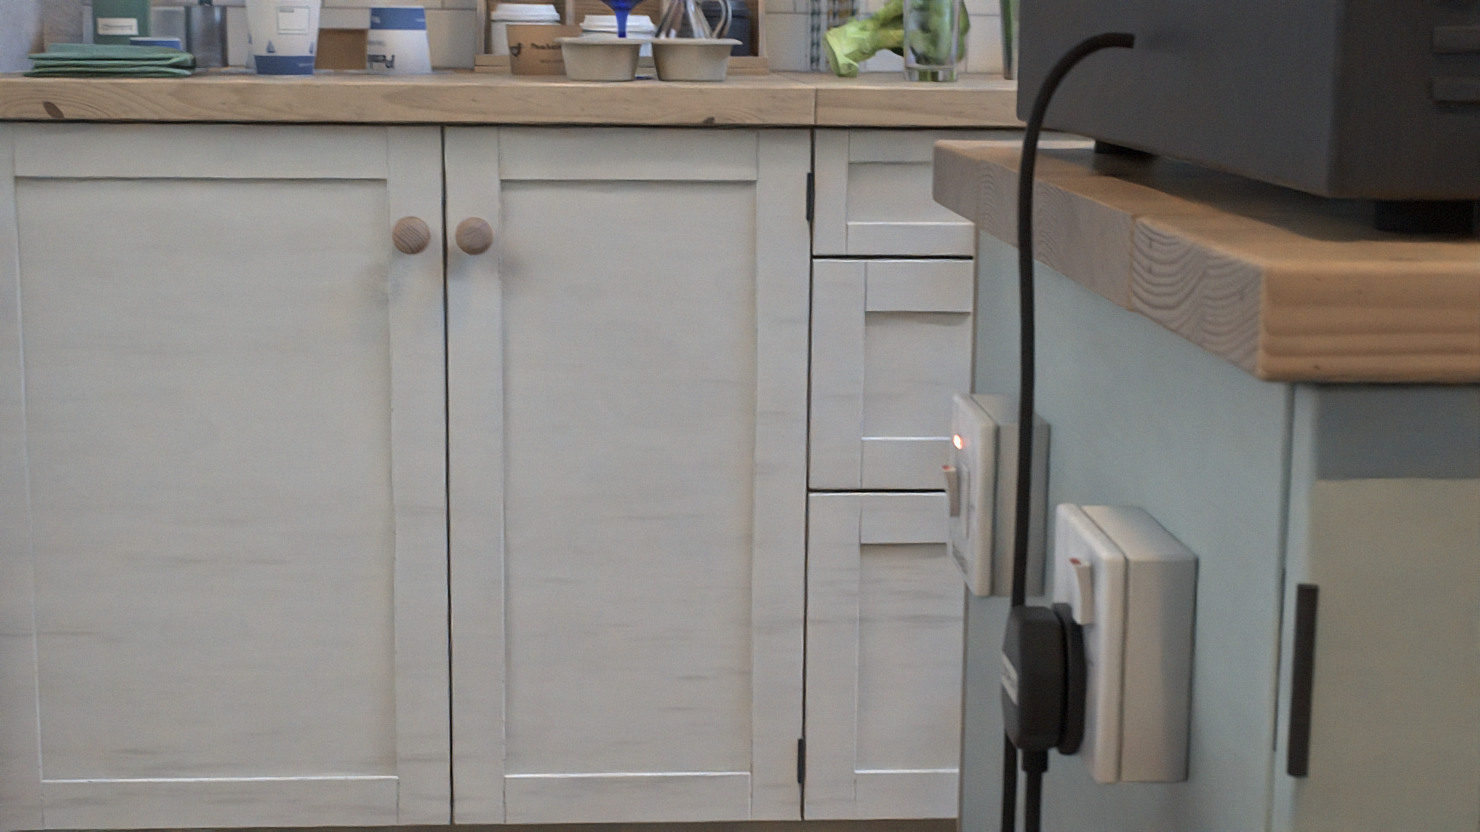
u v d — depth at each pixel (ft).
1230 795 2.445
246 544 7.651
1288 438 2.257
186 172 7.399
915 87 7.461
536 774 7.865
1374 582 2.220
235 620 7.695
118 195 7.417
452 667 7.758
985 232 3.989
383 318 7.548
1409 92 2.253
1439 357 2.134
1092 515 2.779
